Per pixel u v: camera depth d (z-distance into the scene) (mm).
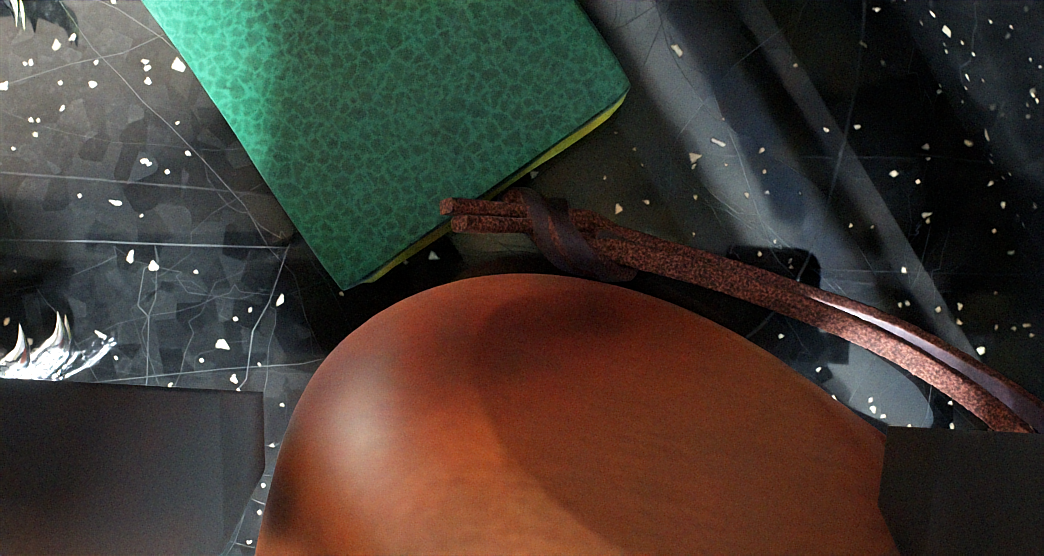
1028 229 170
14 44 185
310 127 158
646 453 110
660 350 132
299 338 185
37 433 74
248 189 184
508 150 156
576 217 164
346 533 98
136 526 89
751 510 108
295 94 158
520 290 133
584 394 116
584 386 118
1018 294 174
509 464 101
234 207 184
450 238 181
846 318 165
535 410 110
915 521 104
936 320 175
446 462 100
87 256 187
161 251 186
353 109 157
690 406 122
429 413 105
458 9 155
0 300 189
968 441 93
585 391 117
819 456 123
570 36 154
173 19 159
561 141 156
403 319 123
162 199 185
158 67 183
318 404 114
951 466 96
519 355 118
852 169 174
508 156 156
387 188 158
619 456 108
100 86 185
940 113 172
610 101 154
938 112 172
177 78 183
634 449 110
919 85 172
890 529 111
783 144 175
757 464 117
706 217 177
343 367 117
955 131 172
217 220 185
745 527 105
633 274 165
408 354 115
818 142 174
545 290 135
